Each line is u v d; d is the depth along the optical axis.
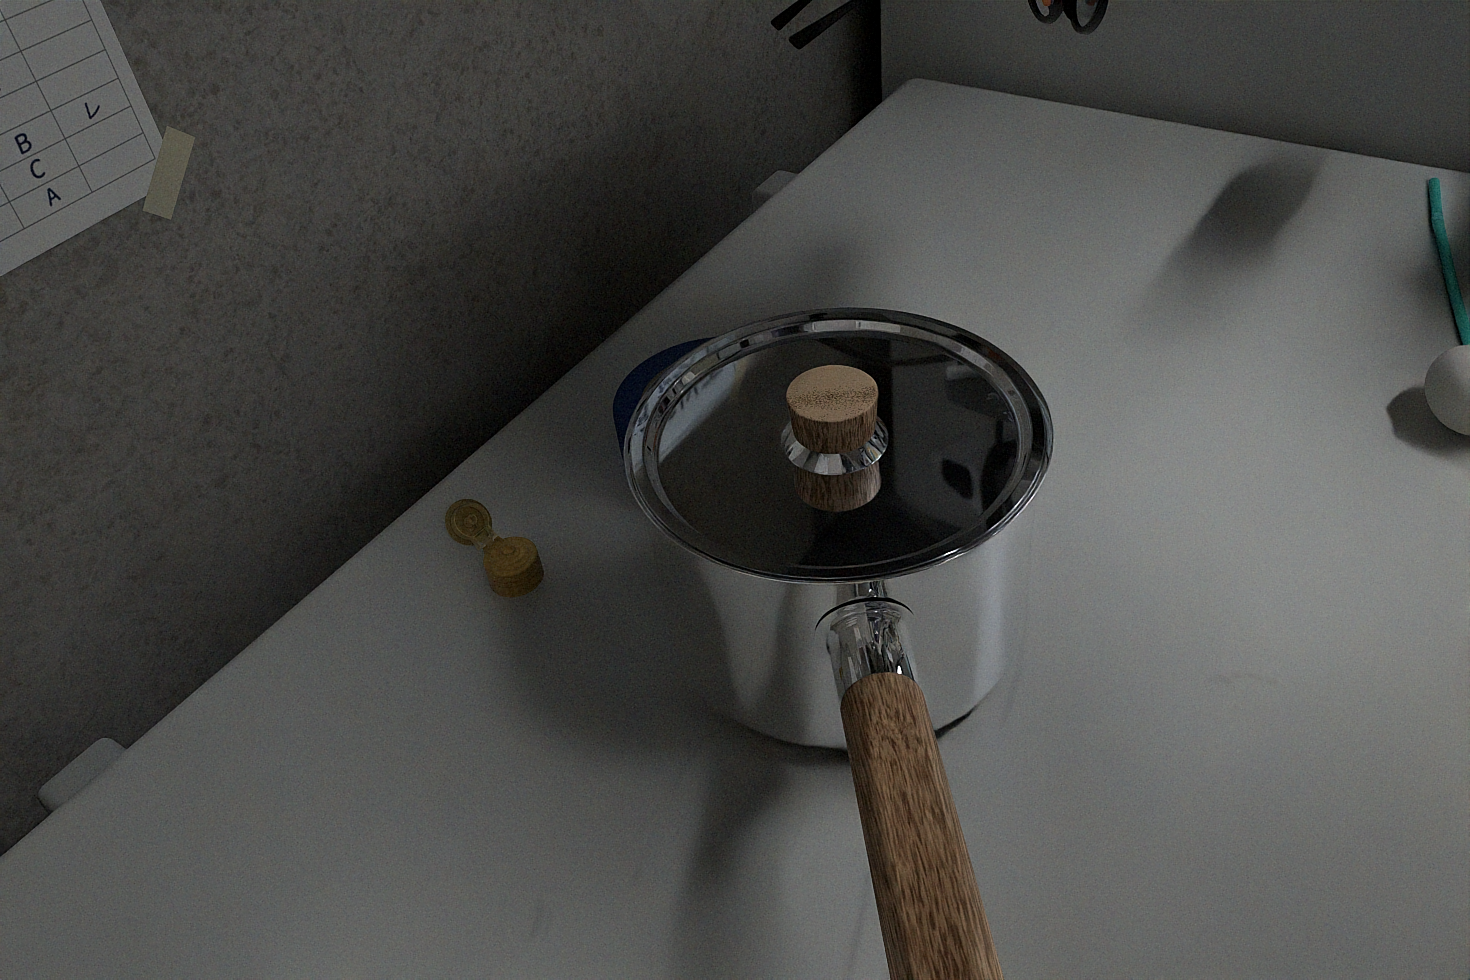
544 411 0.721
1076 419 0.668
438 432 0.785
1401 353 0.681
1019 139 0.902
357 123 0.658
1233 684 0.532
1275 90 0.869
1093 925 0.459
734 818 0.508
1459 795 0.483
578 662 0.578
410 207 0.707
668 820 0.510
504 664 0.581
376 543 0.653
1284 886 0.463
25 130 0.520
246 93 0.599
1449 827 0.474
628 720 0.550
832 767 0.521
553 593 0.612
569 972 0.466
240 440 0.661
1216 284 0.746
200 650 0.684
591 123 0.813
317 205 0.654
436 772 0.540
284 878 0.509
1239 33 0.860
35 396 0.560
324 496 0.723
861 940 0.464
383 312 0.715
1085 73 0.940
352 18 0.635
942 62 1.003
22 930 0.504
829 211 0.855
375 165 0.677
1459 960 0.437
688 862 0.495
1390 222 0.775
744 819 0.507
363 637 0.603
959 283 0.775
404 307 0.728
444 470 0.801
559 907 0.486
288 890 0.504
